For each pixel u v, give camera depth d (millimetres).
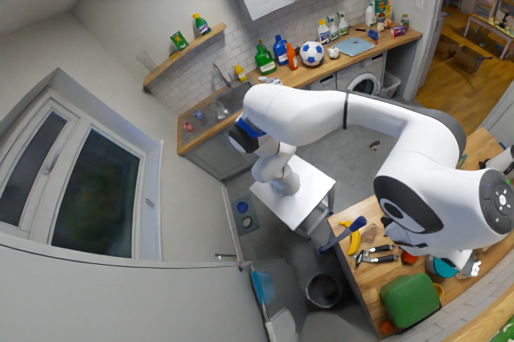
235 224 1991
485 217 88
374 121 254
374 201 737
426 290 385
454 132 152
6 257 95
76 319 146
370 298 568
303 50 1210
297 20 1328
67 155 685
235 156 1888
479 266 395
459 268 163
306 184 1019
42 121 581
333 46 1349
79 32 749
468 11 1706
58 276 156
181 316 328
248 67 1635
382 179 194
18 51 332
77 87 732
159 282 331
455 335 150
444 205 130
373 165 1642
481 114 1222
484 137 562
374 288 580
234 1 1086
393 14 1193
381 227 676
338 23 1404
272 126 307
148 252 880
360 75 1405
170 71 1418
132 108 1162
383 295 494
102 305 196
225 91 1685
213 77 1617
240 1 980
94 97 834
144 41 1118
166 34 1143
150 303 281
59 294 144
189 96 1703
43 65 486
